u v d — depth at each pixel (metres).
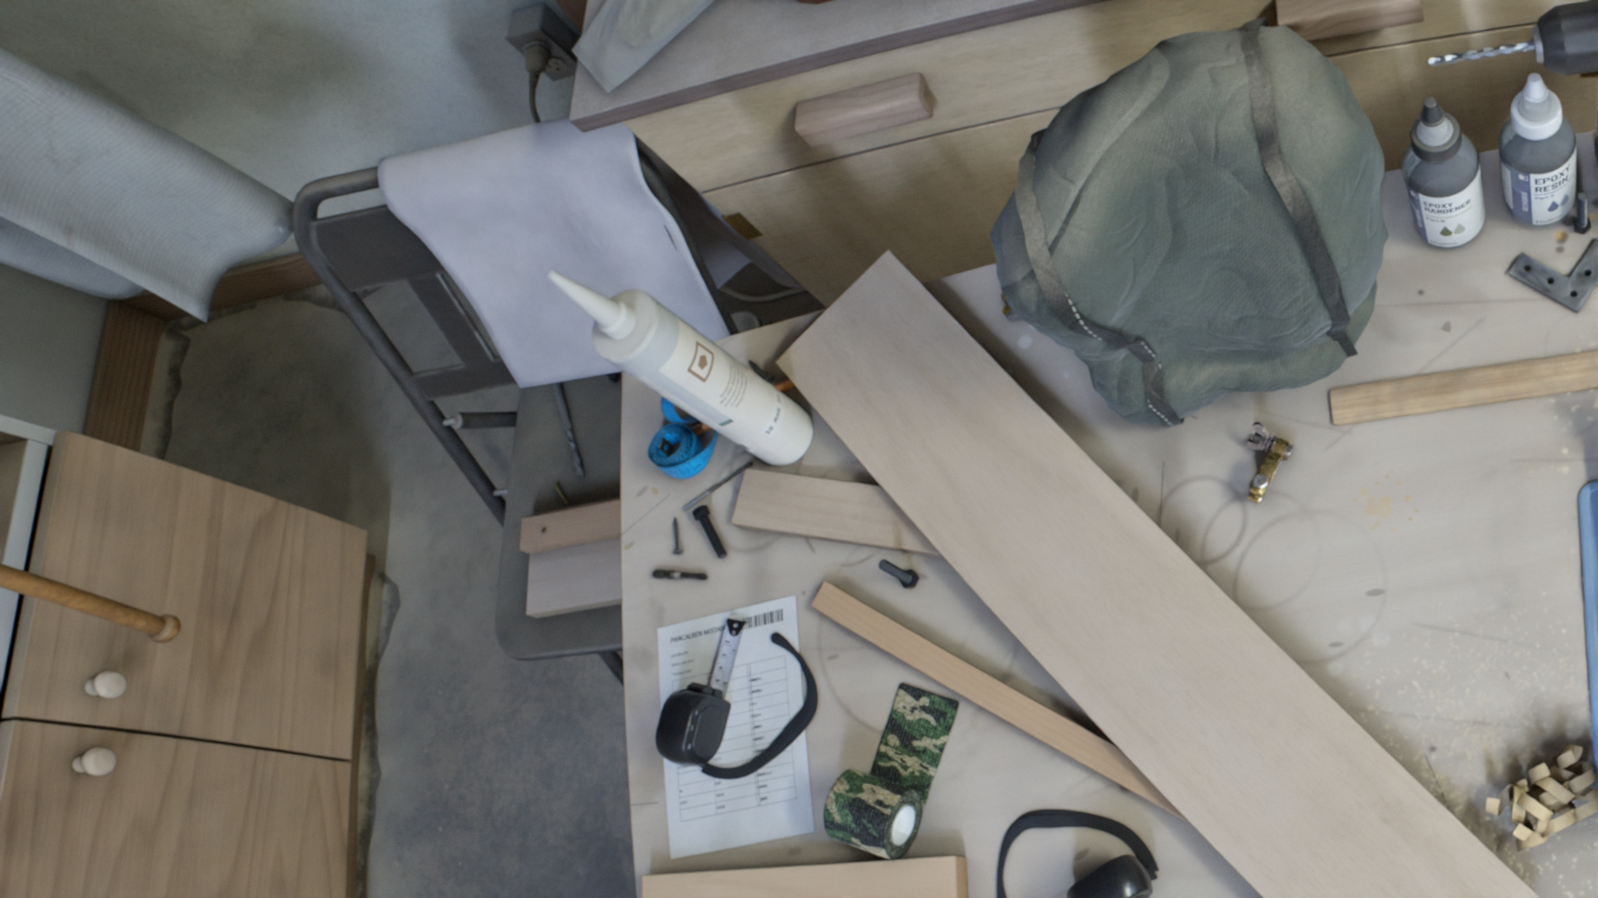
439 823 1.766
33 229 1.058
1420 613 0.952
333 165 1.758
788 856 0.917
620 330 0.780
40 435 1.329
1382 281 1.017
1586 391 0.990
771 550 0.976
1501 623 0.949
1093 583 0.938
